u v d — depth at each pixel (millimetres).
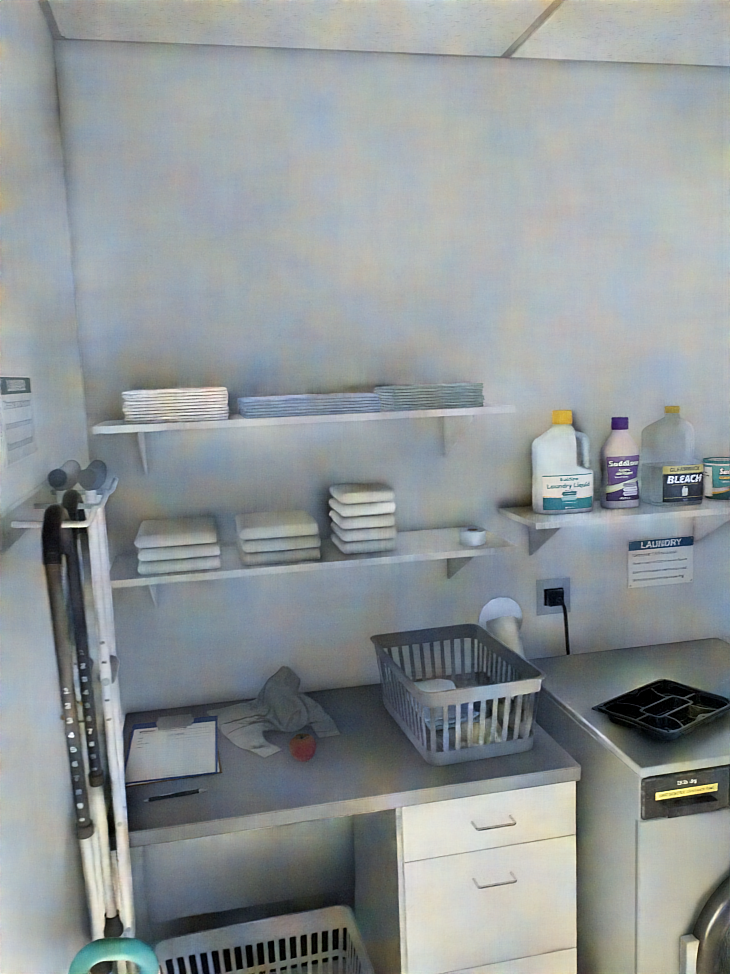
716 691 2172
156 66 2190
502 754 2025
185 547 2074
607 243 2519
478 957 2000
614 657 2454
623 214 2518
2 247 1339
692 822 1821
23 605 1313
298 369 2369
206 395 2031
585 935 2102
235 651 2435
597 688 2224
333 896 2601
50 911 1358
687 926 1853
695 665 2364
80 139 2173
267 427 2372
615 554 2658
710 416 2668
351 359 2398
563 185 2467
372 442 2442
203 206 2259
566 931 2044
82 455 2140
